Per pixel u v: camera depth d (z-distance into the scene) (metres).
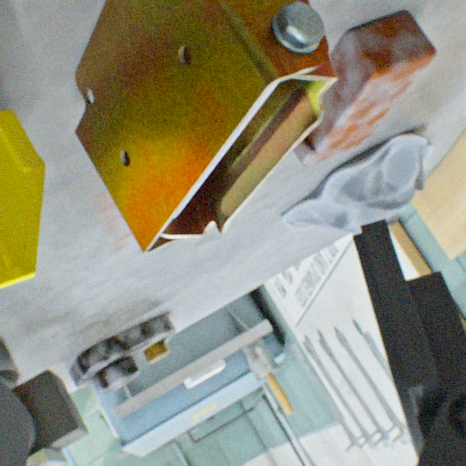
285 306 2.044
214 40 0.245
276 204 0.674
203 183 0.330
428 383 0.123
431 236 1.073
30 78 0.302
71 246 0.493
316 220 0.720
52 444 0.568
